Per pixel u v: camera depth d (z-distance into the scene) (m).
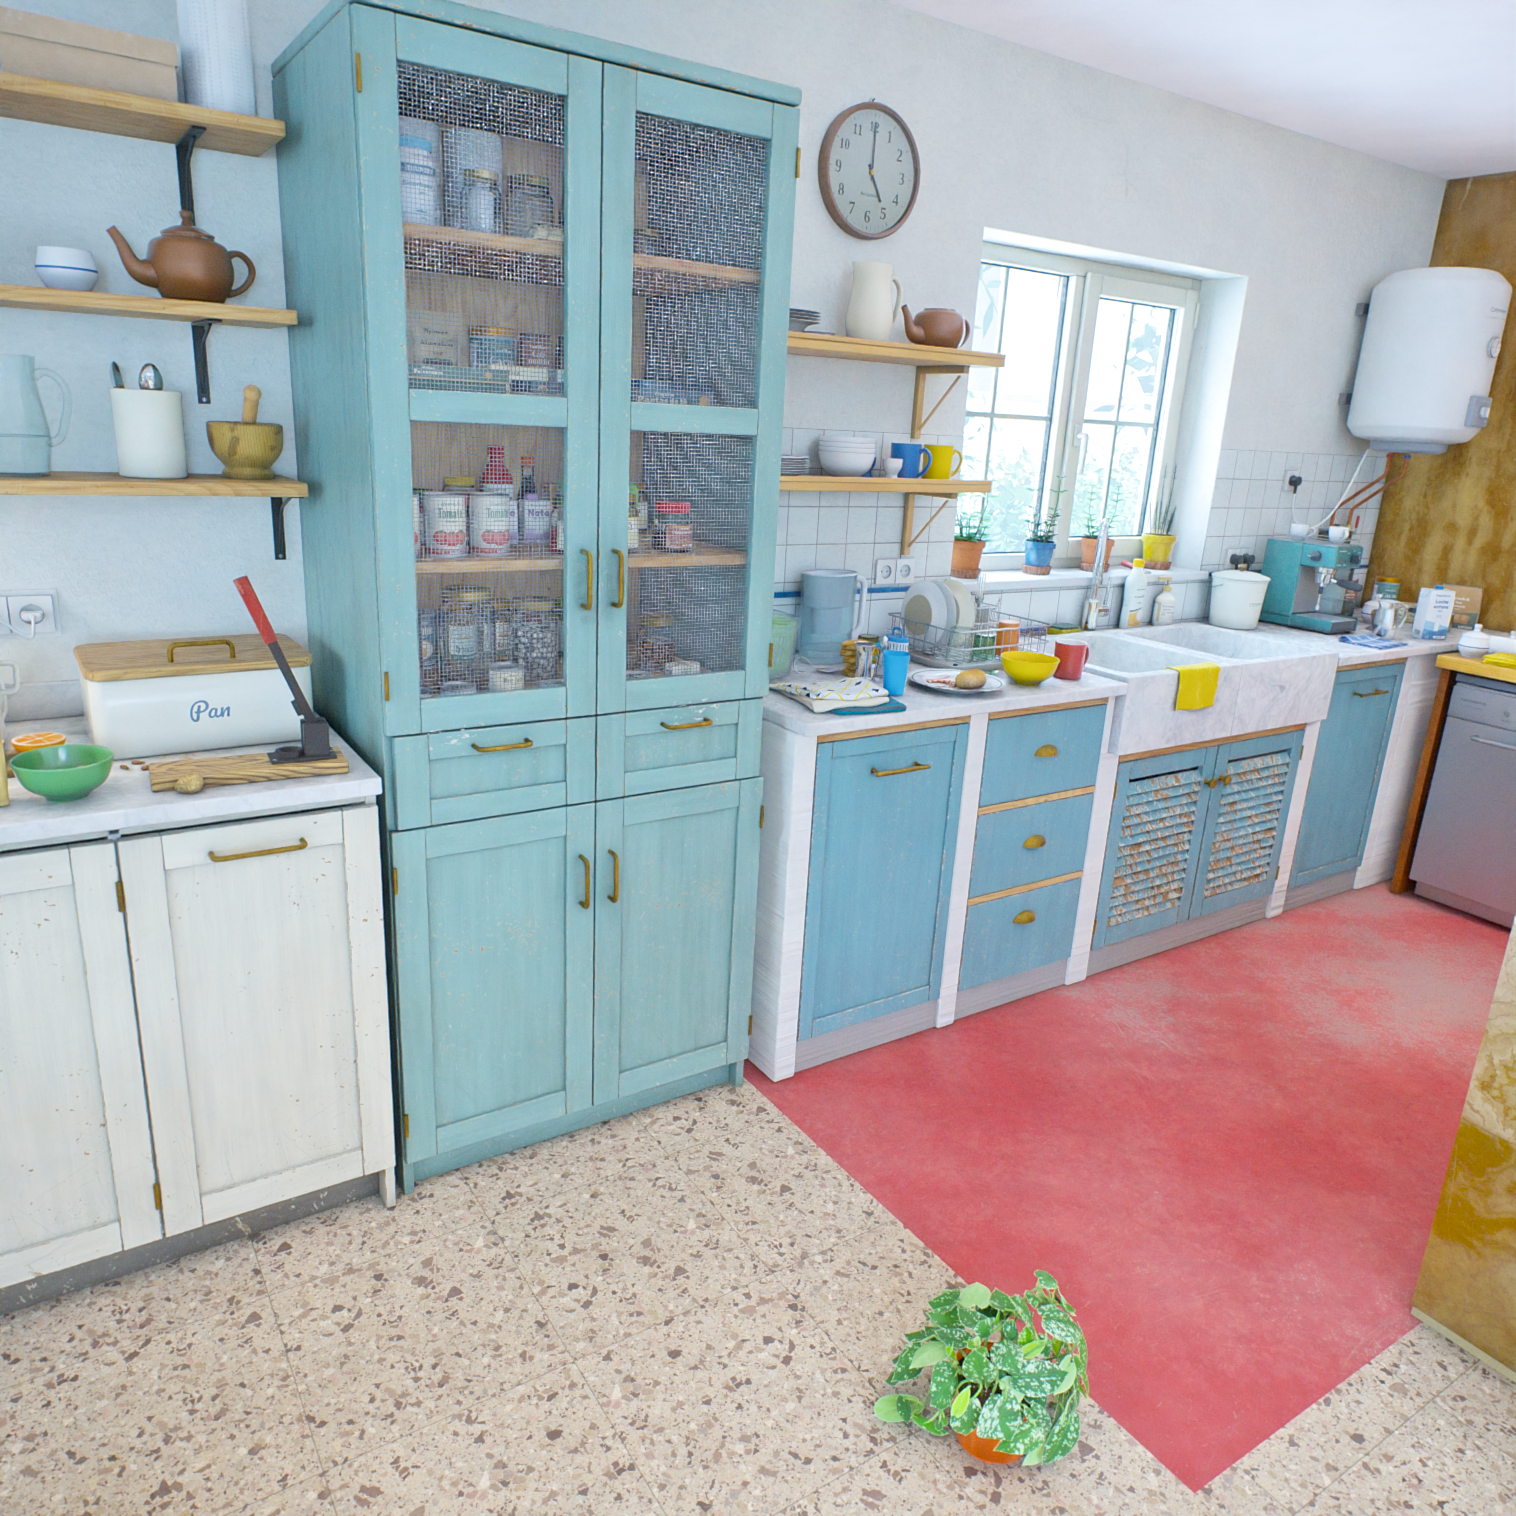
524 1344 1.902
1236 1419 1.832
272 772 1.866
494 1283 2.030
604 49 1.834
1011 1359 1.681
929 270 3.007
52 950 1.736
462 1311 1.963
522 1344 1.902
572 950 2.277
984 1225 2.246
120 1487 1.618
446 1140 2.236
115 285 2.034
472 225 1.812
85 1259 1.885
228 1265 2.037
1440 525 4.341
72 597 2.127
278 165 2.106
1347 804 3.867
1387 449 4.061
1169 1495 1.694
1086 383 3.653
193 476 2.103
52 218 1.958
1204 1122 2.625
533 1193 2.267
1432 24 2.674
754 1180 2.341
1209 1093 2.743
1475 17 2.617
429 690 2.085
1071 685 2.906
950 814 2.772
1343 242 3.944
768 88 2.008
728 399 2.151
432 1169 2.294
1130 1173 2.429
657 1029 2.467
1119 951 3.356
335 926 1.977
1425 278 3.810
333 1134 2.083
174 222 2.057
